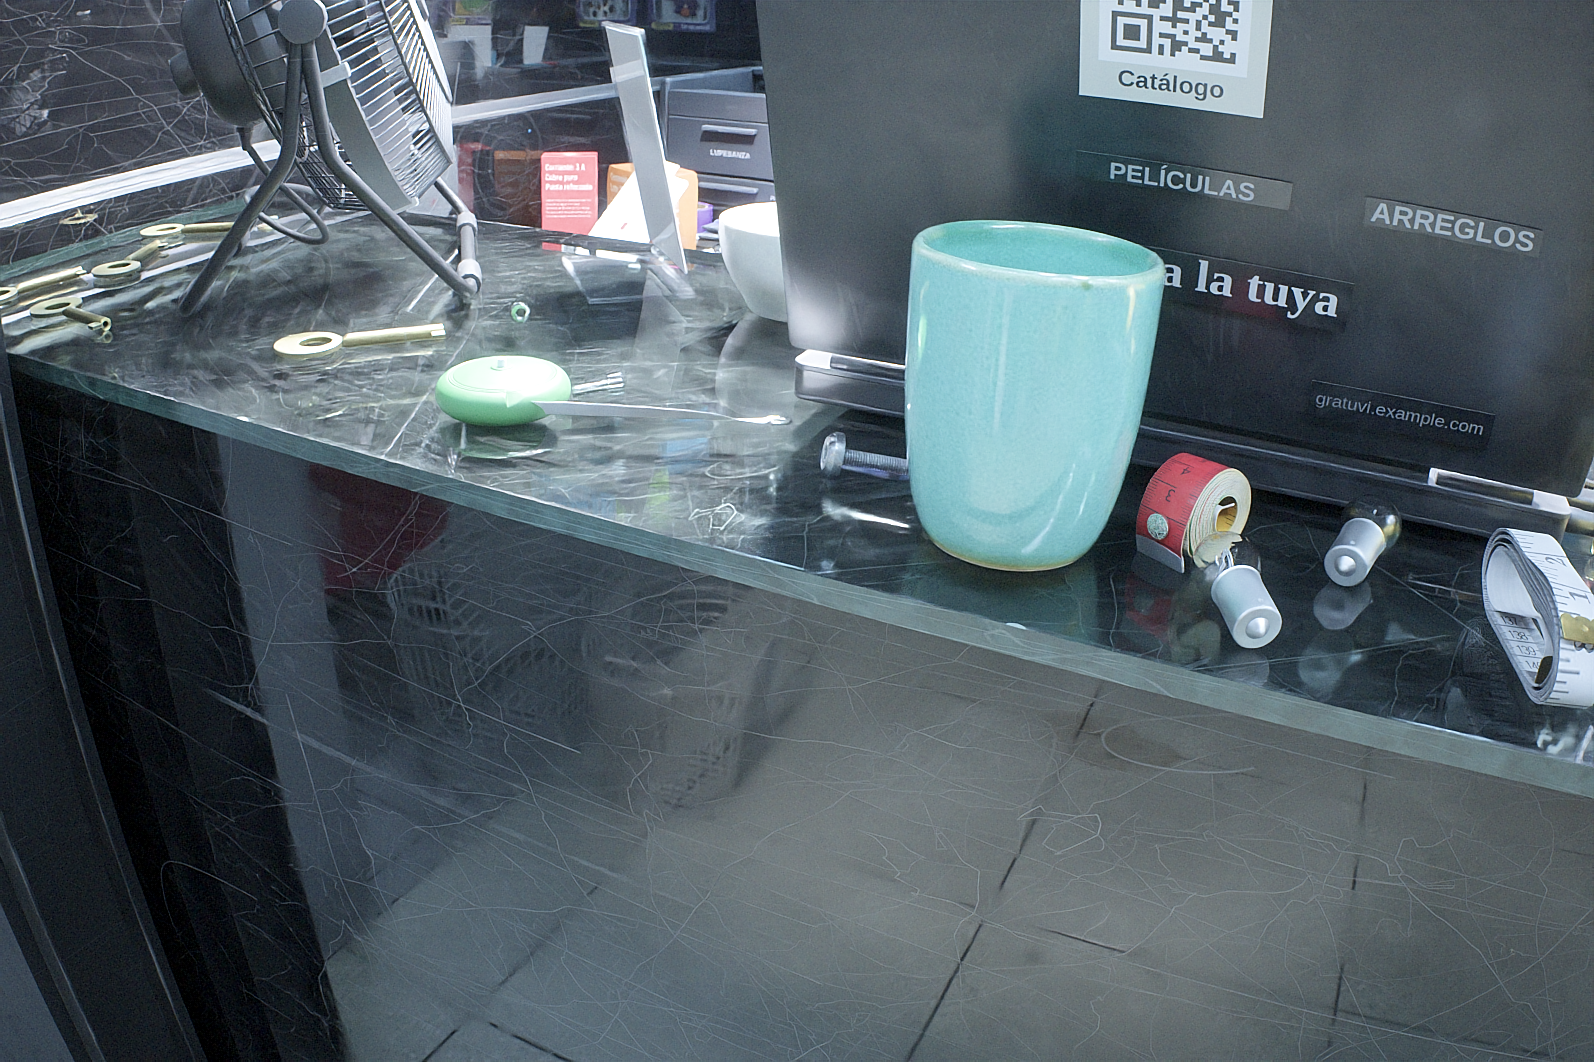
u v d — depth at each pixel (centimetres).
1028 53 39.5
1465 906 33.8
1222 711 35.3
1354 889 35.3
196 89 65.2
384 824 56.7
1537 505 41.6
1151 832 37.9
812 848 44.6
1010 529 38.0
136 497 57.0
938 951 43.8
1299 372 42.6
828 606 38.8
